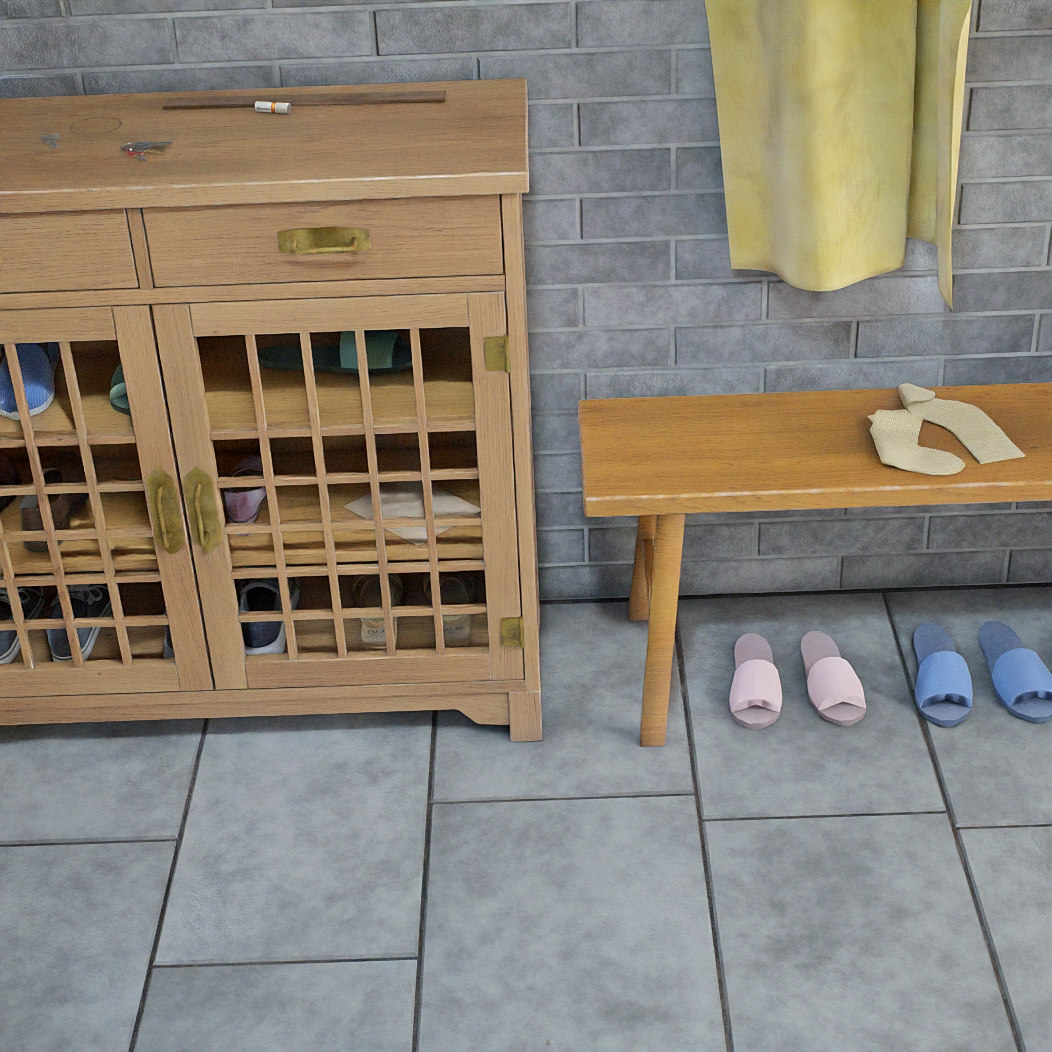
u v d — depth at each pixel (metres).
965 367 2.911
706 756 2.790
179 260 2.385
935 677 2.854
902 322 2.867
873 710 2.869
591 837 2.646
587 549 3.101
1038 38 2.621
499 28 2.605
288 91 2.599
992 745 2.787
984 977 2.392
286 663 2.747
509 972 2.430
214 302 2.420
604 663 3.000
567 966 2.435
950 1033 2.315
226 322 2.435
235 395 2.629
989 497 2.609
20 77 2.639
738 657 2.978
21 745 2.874
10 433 2.564
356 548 2.685
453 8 2.590
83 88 2.652
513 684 2.772
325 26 2.601
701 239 2.790
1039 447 2.676
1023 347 2.893
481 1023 2.357
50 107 2.579
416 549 2.678
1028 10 2.598
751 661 2.894
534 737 2.829
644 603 3.071
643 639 3.052
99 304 2.418
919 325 2.870
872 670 2.956
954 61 2.393
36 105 2.589
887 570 3.125
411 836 2.663
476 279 2.404
